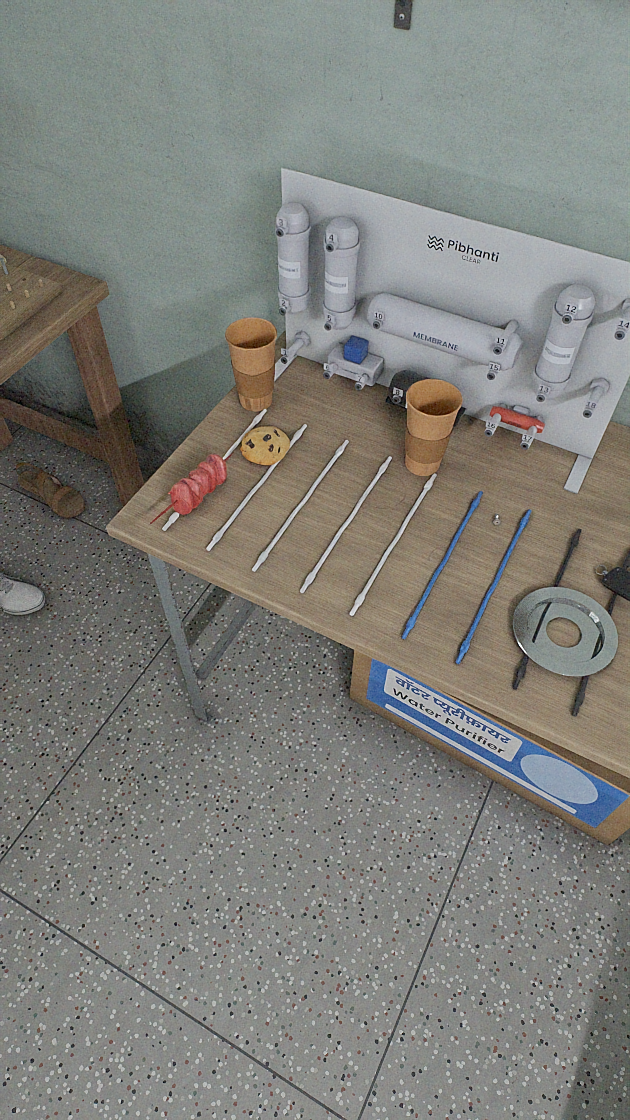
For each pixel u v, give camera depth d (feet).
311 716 5.975
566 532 3.903
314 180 3.781
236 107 4.204
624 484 4.113
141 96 4.452
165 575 4.269
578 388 3.918
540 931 5.046
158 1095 4.488
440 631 3.532
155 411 6.782
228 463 4.182
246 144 4.343
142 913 5.091
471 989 4.836
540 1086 4.532
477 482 4.112
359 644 3.490
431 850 5.358
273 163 4.346
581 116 3.405
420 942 4.999
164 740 5.841
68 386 7.190
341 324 4.149
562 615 3.572
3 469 7.575
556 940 5.014
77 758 5.747
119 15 4.143
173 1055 4.608
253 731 5.893
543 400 3.772
